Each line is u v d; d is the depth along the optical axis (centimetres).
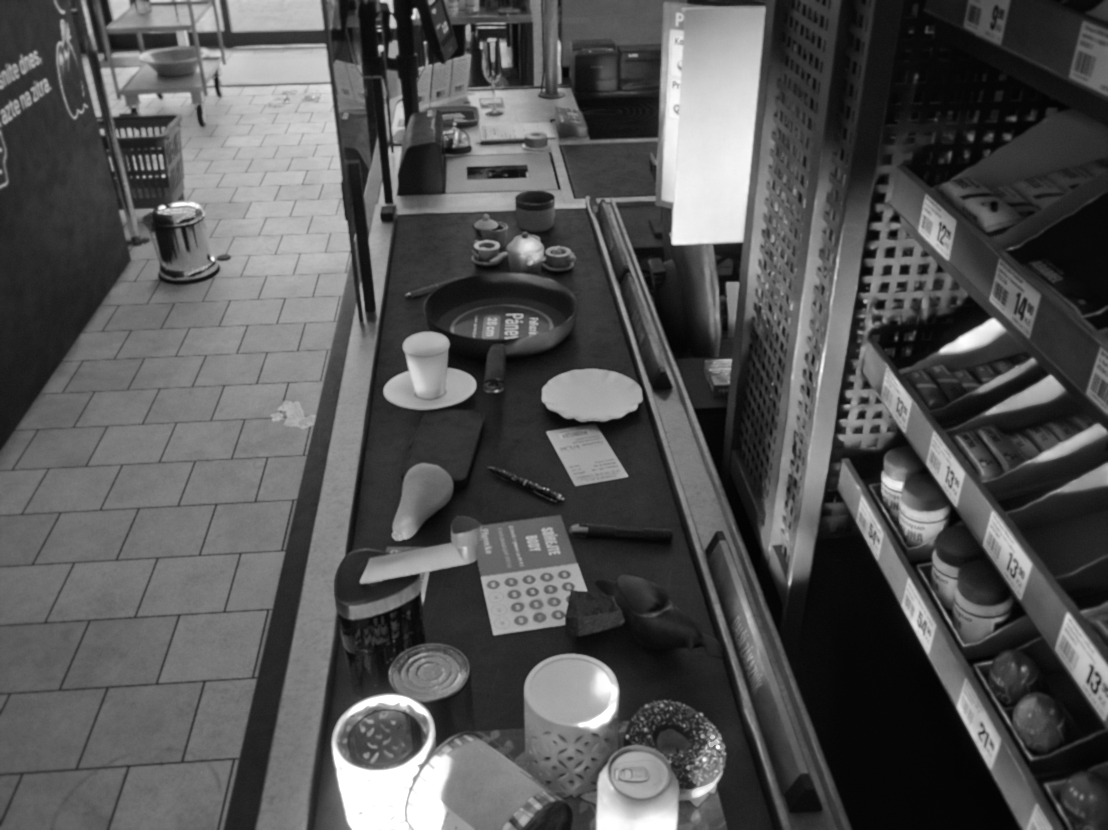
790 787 100.3
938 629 97.0
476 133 292.8
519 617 122.9
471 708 104.7
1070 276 81.2
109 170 442.1
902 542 109.1
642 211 241.2
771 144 123.0
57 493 285.0
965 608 95.8
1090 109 72.6
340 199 485.0
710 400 169.2
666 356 178.1
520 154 275.9
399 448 154.7
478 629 121.4
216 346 358.9
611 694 99.2
